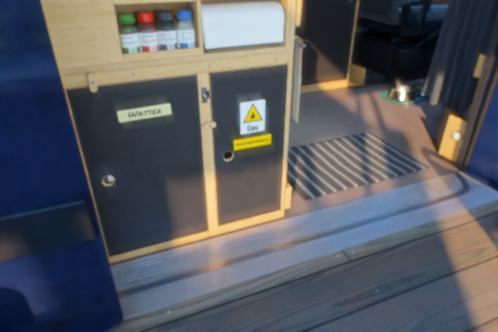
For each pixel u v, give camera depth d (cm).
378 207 131.9
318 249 112.9
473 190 140.8
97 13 77.5
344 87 255.8
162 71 88.4
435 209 130.4
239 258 109.6
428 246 113.9
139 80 87.5
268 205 122.1
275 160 114.4
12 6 51.8
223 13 89.1
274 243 115.6
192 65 90.5
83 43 79.0
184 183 105.5
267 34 94.9
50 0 73.3
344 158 163.7
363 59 282.7
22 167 62.6
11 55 54.5
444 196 137.7
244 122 103.7
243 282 101.8
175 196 106.3
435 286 100.0
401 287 99.8
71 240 71.1
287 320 90.9
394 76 264.1
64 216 68.3
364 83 258.7
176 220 110.4
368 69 276.8
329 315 92.1
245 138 106.4
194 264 107.9
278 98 104.4
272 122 107.4
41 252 70.0
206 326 89.6
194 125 98.2
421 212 128.9
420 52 248.9
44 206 66.8
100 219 100.4
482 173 144.8
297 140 181.4
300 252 111.8
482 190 140.8
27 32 53.9
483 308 93.6
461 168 151.8
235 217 118.9
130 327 89.6
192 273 104.5
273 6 93.9
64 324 82.8
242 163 110.1
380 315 92.0
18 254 68.2
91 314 84.4
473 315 91.8
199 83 93.3
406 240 116.4
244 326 89.5
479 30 160.9
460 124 152.5
